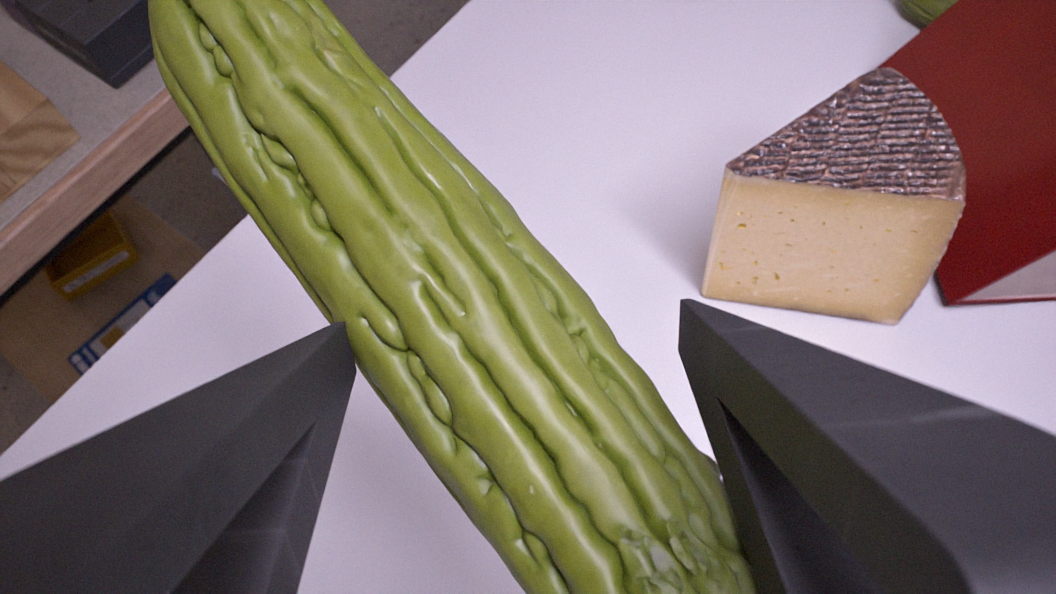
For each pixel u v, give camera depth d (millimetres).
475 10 547
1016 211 380
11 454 428
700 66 503
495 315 121
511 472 118
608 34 524
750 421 102
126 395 438
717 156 469
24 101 587
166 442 88
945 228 337
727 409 115
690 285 432
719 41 511
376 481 400
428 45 537
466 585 372
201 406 98
